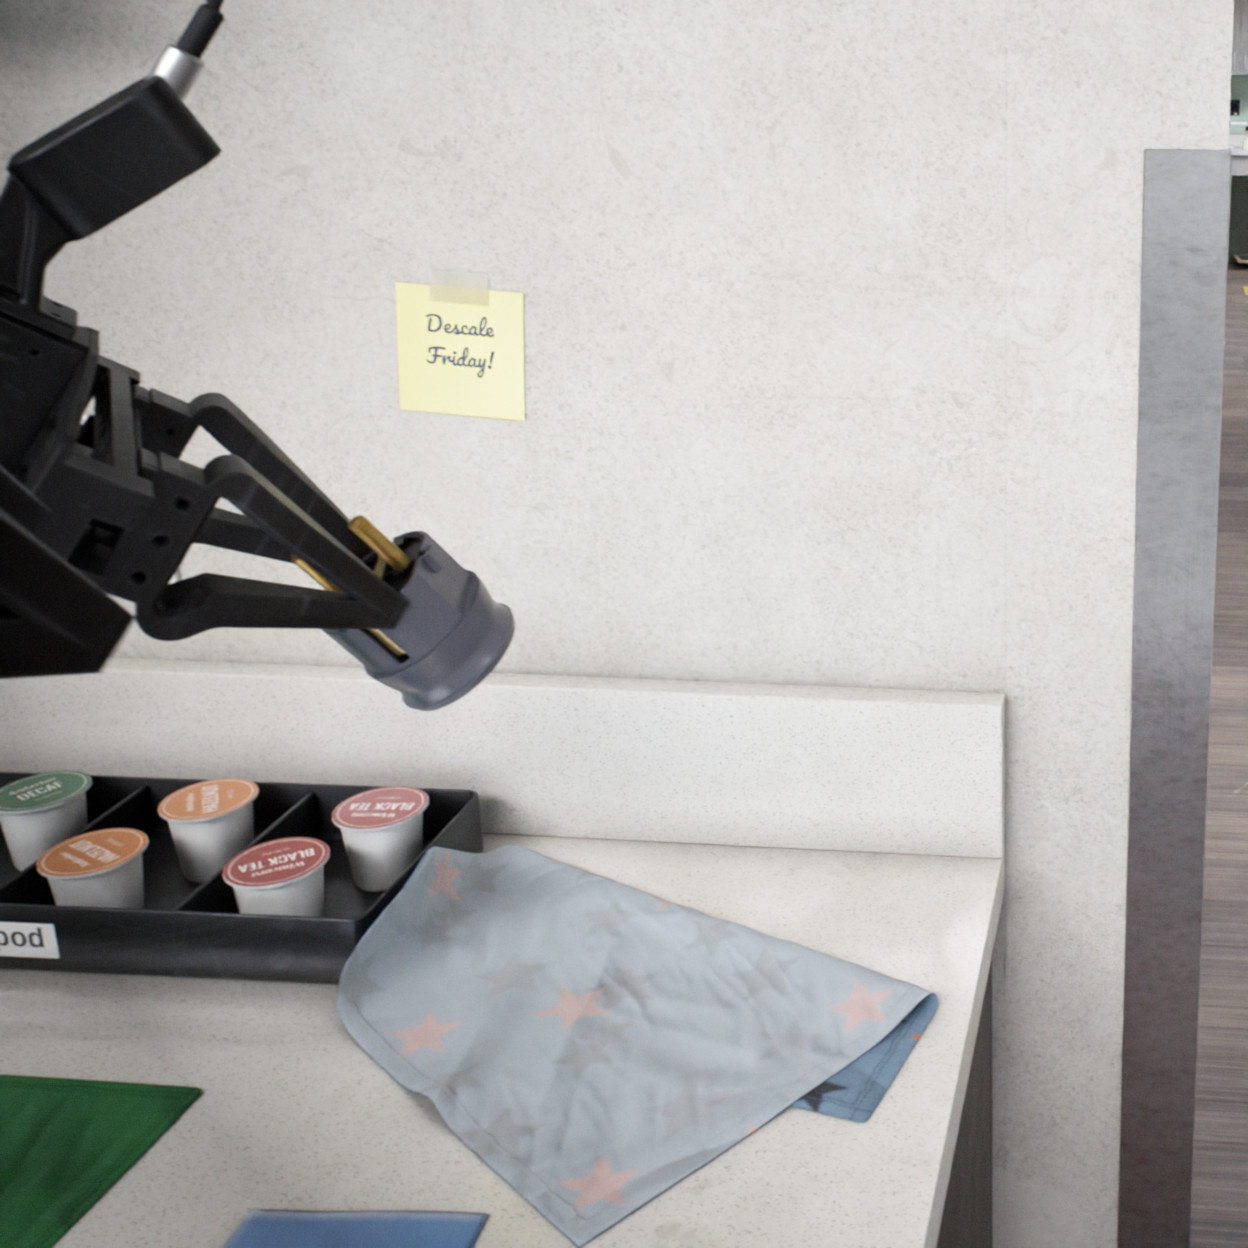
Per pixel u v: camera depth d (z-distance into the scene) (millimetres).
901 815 860
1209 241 784
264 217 829
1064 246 792
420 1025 704
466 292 828
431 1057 682
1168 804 868
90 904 760
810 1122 643
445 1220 583
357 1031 699
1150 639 843
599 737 865
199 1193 600
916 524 840
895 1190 603
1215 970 2258
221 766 893
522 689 862
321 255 831
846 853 868
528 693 862
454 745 875
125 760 898
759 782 863
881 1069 676
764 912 806
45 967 746
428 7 791
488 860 846
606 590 867
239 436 480
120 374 482
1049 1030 915
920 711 843
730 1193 601
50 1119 640
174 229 835
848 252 804
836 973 734
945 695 852
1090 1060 918
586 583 867
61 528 369
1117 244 790
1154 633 842
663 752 864
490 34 792
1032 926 898
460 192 815
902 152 788
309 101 810
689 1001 723
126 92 414
